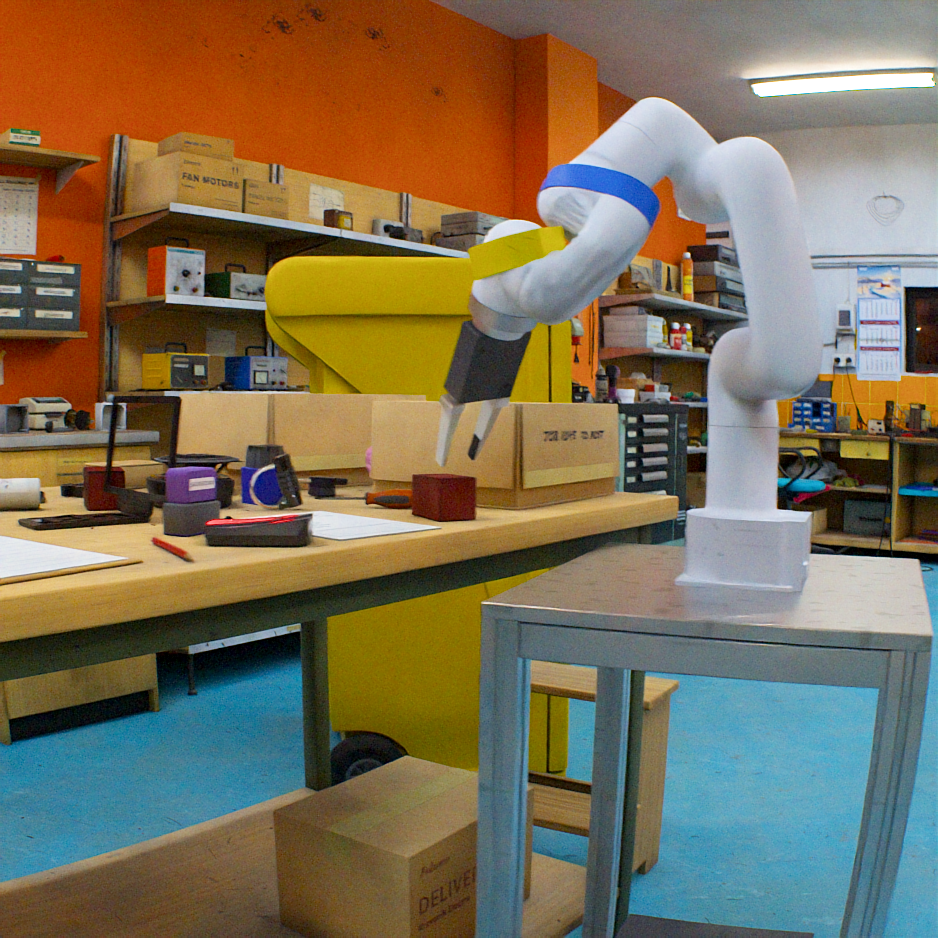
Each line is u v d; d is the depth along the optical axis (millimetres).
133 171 3470
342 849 1345
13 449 2597
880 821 863
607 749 1424
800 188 6930
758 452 1089
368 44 4438
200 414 1658
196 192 3298
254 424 1560
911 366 6640
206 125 3755
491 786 1016
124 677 2941
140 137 3513
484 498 1373
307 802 1457
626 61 5658
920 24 4443
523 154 5364
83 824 2156
